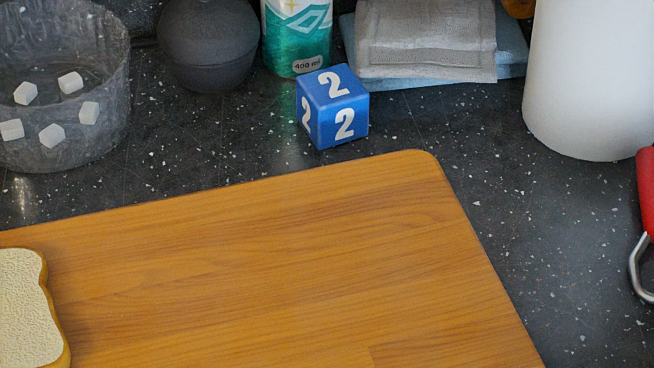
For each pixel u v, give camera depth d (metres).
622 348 0.873
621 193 0.979
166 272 0.872
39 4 1.068
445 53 1.038
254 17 1.037
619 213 0.964
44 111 1.043
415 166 0.946
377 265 0.877
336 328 0.838
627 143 0.991
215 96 1.056
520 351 0.825
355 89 0.995
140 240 0.893
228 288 0.862
